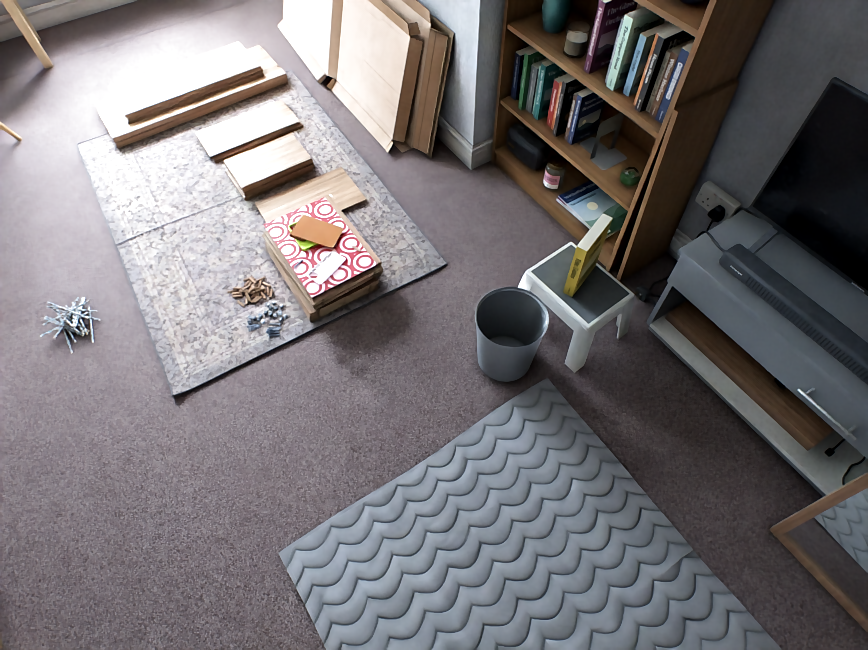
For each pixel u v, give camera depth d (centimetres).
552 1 189.9
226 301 217.5
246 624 156.8
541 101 215.5
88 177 258.6
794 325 149.6
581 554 165.2
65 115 284.2
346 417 190.7
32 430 189.9
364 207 244.2
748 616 155.5
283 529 170.8
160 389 197.7
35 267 229.4
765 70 161.0
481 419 189.1
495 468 179.7
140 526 171.9
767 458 180.5
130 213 244.5
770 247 164.5
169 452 184.9
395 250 230.4
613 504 173.0
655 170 176.1
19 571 165.4
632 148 212.6
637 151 211.6
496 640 153.4
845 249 145.6
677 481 176.9
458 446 184.0
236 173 246.8
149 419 191.5
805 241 154.2
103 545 169.0
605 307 184.8
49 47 318.6
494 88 230.4
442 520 171.2
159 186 253.5
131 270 226.8
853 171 134.7
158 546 168.6
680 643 152.3
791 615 155.8
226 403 194.3
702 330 191.6
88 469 182.1
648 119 172.6
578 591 159.7
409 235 234.7
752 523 169.5
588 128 212.5
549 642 153.0
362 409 192.2
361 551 166.7
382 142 266.7
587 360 201.4
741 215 171.7
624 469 178.9
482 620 156.1
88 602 160.5
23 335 211.2
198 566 165.3
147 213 244.3
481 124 241.7
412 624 155.9
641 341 205.4
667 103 165.7
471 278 222.6
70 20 333.9
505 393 194.7
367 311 214.7
